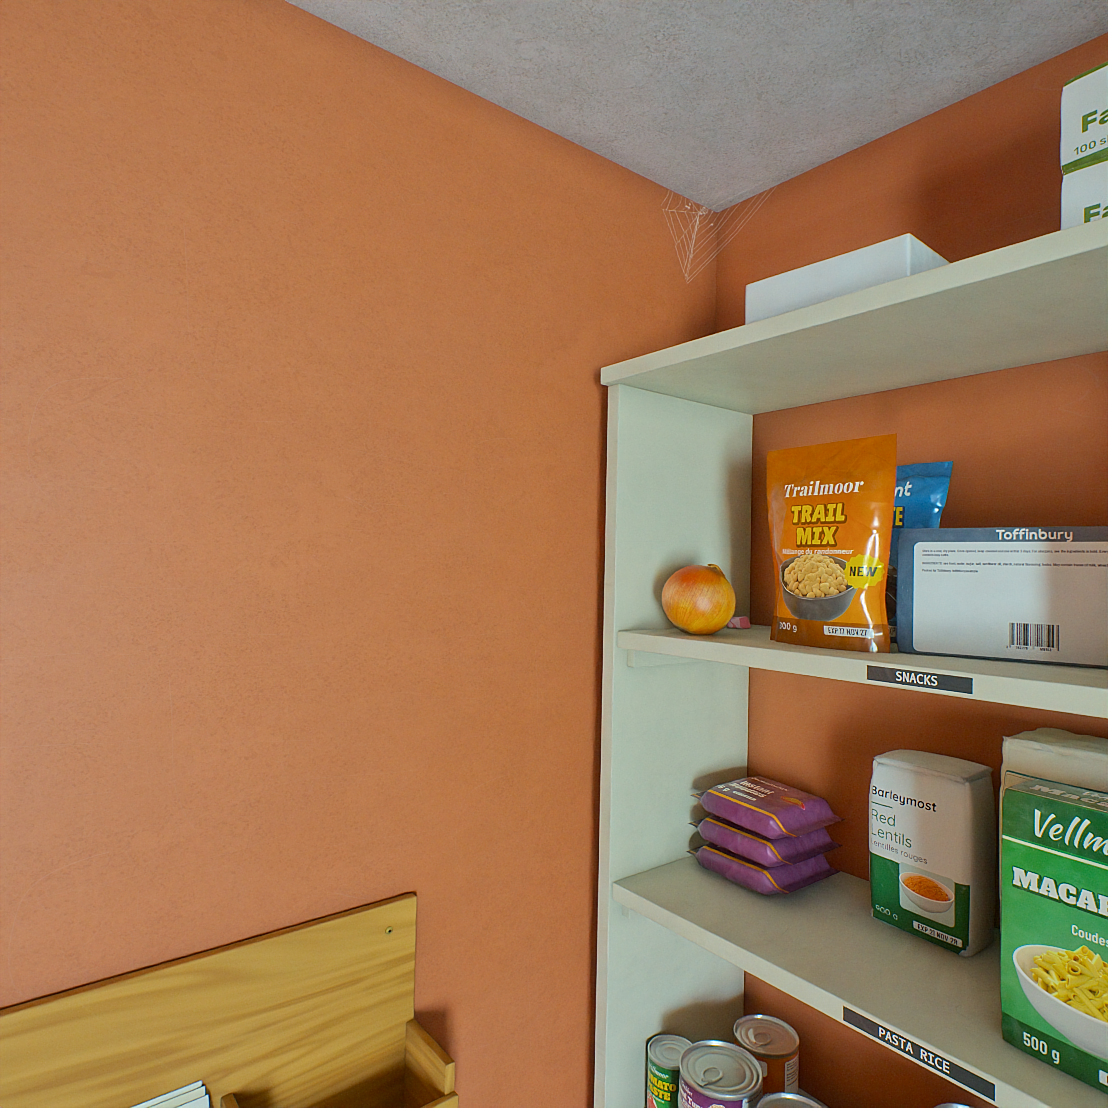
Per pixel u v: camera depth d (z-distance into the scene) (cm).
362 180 71.4
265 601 65.5
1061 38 69.5
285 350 66.7
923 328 62.6
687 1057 78.4
